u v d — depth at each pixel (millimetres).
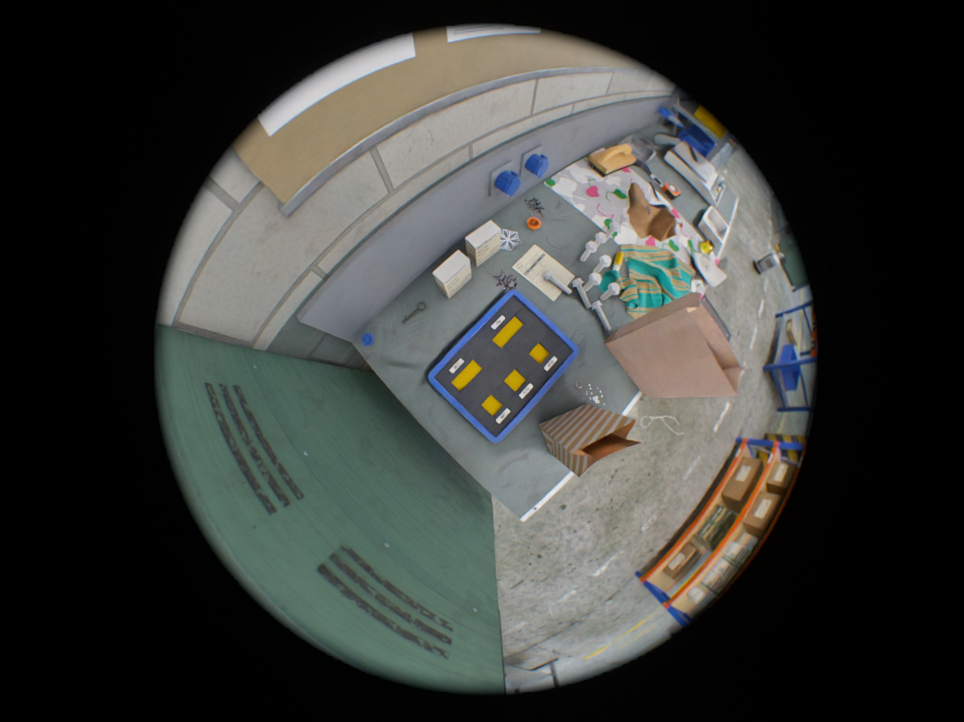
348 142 228
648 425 1507
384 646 133
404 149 324
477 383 630
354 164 281
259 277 289
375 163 309
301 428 360
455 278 603
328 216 326
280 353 457
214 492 126
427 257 643
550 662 1183
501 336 652
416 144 330
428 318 670
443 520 511
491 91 301
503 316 649
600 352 660
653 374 520
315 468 318
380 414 729
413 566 306
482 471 624
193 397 165
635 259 661
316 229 326
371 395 784
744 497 1039
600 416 508
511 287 678
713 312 1609
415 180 408
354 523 296
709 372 344
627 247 695
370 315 642
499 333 653
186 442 121
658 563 1255
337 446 420
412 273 649
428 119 294
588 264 691
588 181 732
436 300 676
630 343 532
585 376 653
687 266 679
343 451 425
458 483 788
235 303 272
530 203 716
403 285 661
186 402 148
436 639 187
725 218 741
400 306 674
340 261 432
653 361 491
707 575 820
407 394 647
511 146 476
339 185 294
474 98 301
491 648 214
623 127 702
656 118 778
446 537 456
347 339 632
